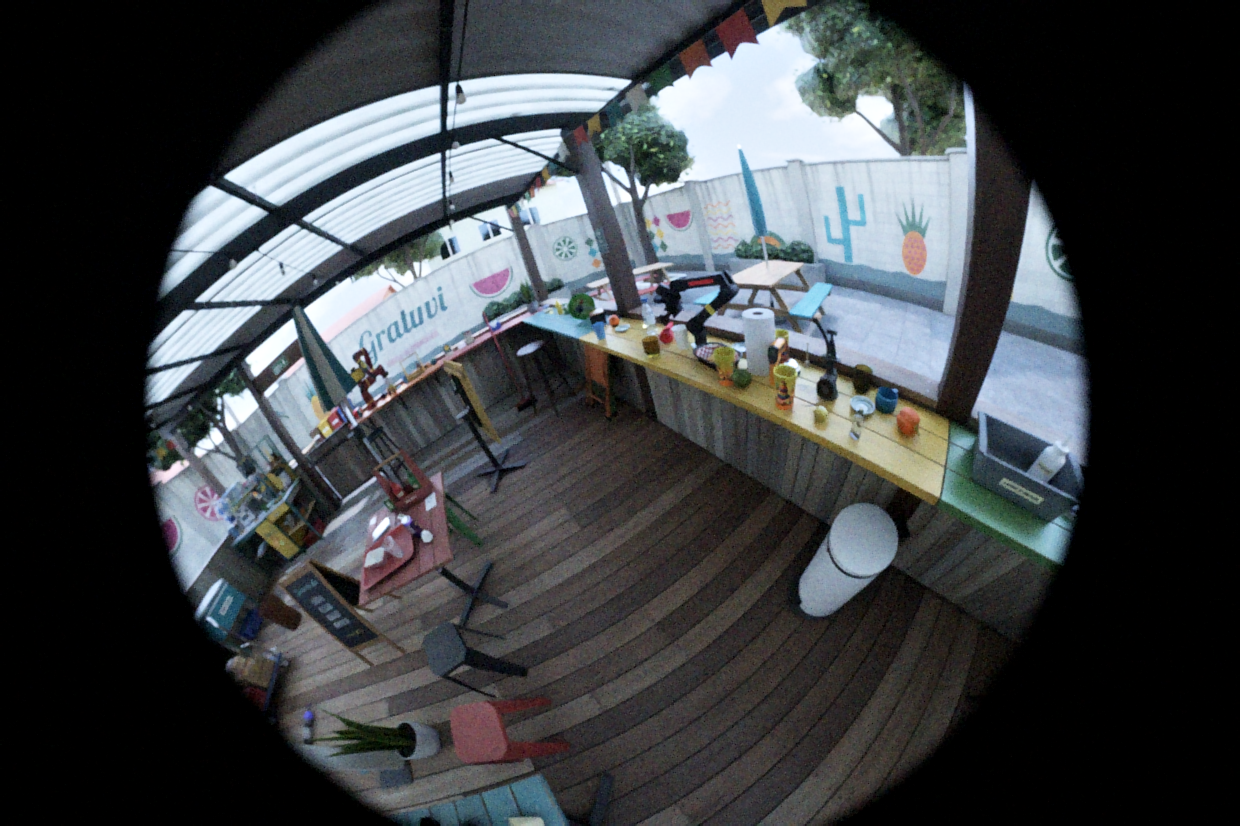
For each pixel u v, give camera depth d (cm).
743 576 122.7
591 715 75.5
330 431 536.2
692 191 607.4
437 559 92.2
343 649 94.1
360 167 72.2
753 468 168.7
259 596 115.8
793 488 143.1
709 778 38.9
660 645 103.9
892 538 57.7
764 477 162.4
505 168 205.7
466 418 220.8
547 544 176.2
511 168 216.8
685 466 203.2
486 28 33.3
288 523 181.2
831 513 118.9
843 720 38.7
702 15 38.9
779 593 106.1
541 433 291.1
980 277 25.1
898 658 46.2
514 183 265.8
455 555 179.3
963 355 37.8
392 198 146.6
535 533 186.4
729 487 175.6
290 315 172.1
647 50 66.0
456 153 132.5
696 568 136.6
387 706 65.6
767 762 37.6
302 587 71.4
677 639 104.5
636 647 105.8
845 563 61.7
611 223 170.9
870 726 30.6
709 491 178.5
